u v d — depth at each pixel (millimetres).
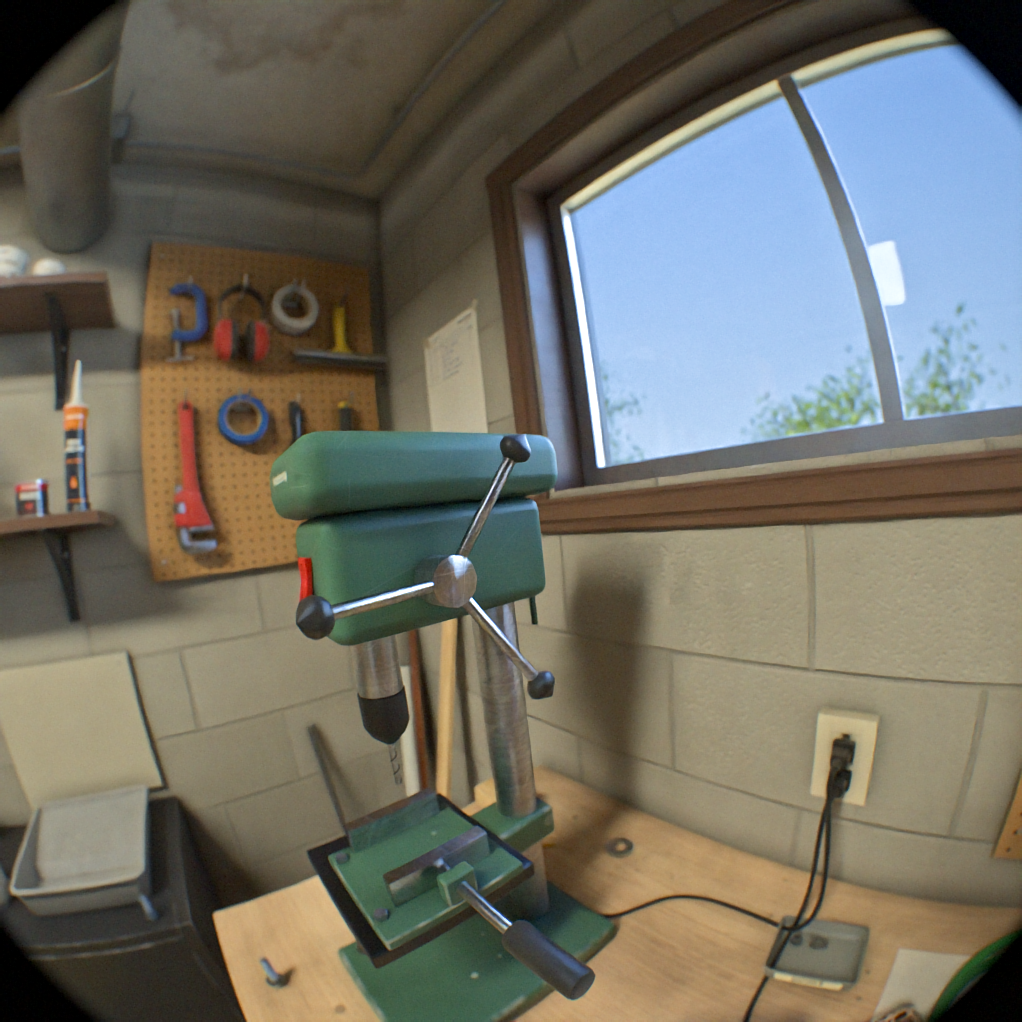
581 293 780
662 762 626
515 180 734
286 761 962
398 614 327
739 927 384
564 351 792
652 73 476
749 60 413
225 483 904
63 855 456
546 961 214
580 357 779
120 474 772
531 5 571
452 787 1176
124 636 759
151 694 782
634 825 623
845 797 399
